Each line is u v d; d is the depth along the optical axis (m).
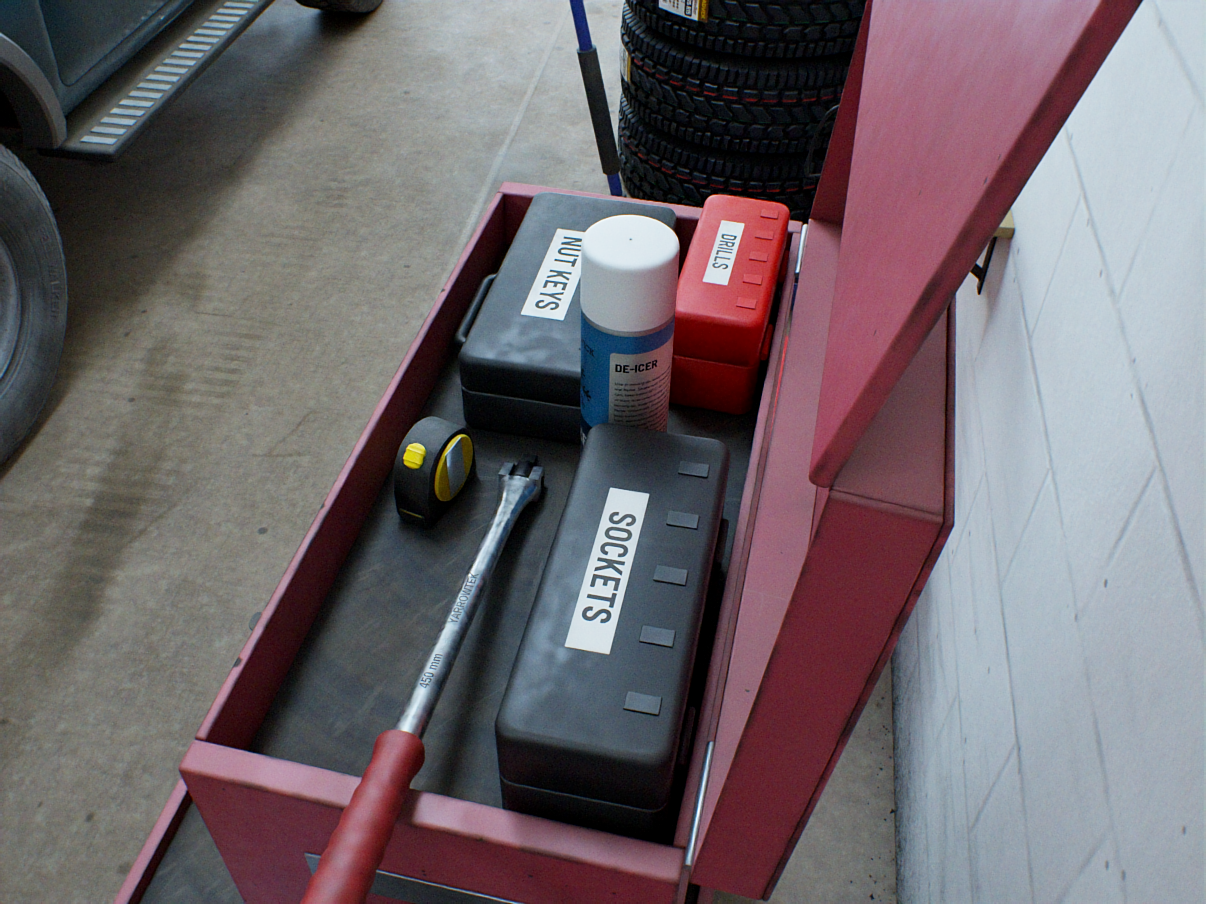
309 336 2.863
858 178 0.498
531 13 4.281
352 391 2.716
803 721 0.478
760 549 0.771
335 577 0.832
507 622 0.805
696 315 0.902
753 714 0.482
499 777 0.718
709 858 0.580
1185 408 0.923
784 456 0.836
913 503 0.385
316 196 3.334
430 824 0.630
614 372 0.772
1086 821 1.032
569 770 0.619
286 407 2.672
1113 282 1.141
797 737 0.487
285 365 2.781
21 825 1.905
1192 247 0.946
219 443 2.581
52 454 2.546
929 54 0.439
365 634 0.796
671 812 0.703
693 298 0.916
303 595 0.778
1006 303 1.591
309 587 0.786
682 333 0.914
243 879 0.747
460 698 0.760
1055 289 1.350
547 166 3.475
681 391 0.957
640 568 0.694
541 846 0.622
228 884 0.925
